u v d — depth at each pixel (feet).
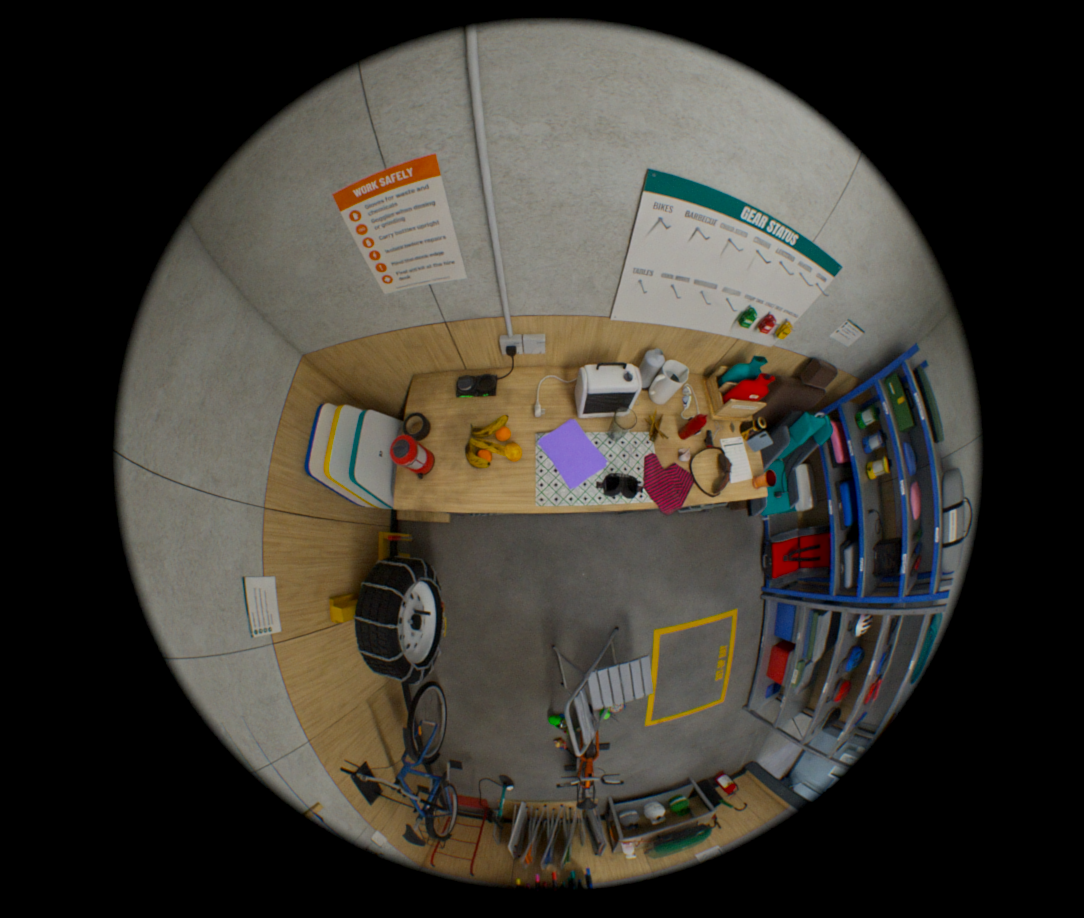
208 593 0.831
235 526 1.575
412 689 4.681
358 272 1.856
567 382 3.772
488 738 4.295
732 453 3.493
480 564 5.796
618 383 2.913
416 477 3.373
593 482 3.362
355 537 4.271
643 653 5.135
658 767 3.705
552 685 4.913
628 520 6.106
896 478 2.134
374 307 2.384
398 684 4.332
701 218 1.418
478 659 5.095
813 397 3.440
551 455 3.394
